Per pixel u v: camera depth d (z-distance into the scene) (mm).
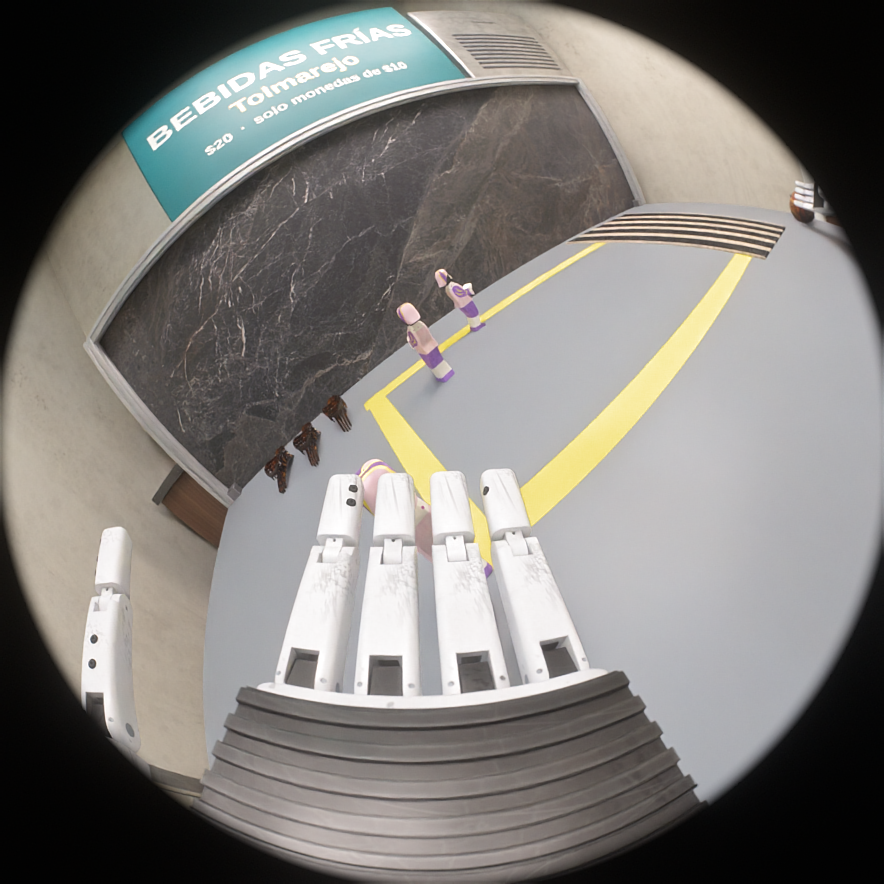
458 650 60
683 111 346
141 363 416
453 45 336
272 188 401
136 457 850
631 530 165
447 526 98
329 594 73
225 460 595
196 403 518
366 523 308
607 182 668
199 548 958
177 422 508
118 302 315
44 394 354
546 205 645
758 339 178
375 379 609
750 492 124
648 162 709
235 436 588
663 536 149
